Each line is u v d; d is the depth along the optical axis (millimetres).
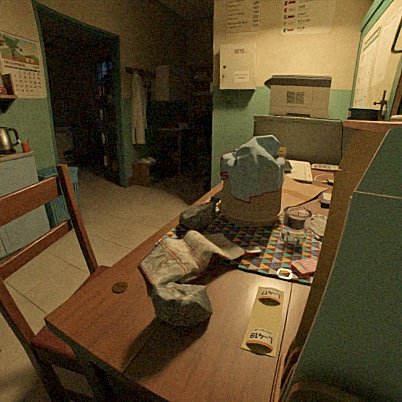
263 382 209
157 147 3816
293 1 1392
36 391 765
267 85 1335
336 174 171
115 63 2674
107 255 1706
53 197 709
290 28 1462
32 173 1616
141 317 296
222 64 1696
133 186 3336
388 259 106
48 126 2019
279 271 384
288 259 417
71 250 1742
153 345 255
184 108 4394
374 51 962
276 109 1319
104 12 2275
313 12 1367
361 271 114
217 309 314
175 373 221
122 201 2774
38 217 1716
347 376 132
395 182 97
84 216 2356
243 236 502
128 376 215
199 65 3913
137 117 3027
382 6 946
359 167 163
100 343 251
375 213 104
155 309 264
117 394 320
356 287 117
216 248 387
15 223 1535
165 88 3385
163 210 2528
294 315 295
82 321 280
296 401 135
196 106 4105
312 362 141
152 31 3083
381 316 114
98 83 5160
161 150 3859
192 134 3983
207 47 3848
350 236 113
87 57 5049
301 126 1255
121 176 3236
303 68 1526
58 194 732
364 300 116
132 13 2649
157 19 3116
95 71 5107
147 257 406
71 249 1756
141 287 354
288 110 1290
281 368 214
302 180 894
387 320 113
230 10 1583
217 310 312
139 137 3098
